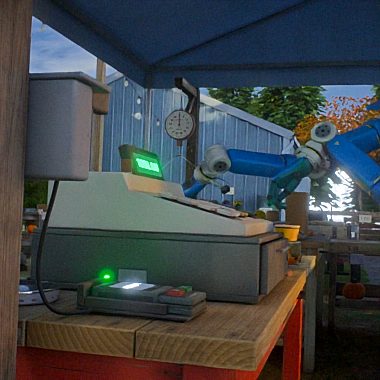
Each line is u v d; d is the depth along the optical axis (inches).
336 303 172.07
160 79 212.77
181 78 184.38
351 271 271.30
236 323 30.31
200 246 37.47
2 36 24.85
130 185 40.07
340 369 133.86
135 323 29.33
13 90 25.82
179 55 209.35
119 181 39.61
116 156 661.23
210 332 27.80
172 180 642.87
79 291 31.42
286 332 80.62
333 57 197.12
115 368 30.20
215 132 632.67
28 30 26.88
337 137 58.33
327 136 58.66
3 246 25.39
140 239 38.55
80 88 27.05
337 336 171.40
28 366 31.49
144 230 38.99
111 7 159.84
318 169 72.09
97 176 40.04
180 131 186.39
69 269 39.77
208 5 176.45
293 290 45.98
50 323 28.86
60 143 26.68
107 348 28.02
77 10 152.68
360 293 177.34
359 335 173.91
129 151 45.89
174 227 38.46
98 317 30.57
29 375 31.45
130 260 38.66
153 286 32.93
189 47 208.42
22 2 26.30
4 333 25.63
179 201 39.09
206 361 26.66
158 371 29.59
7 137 25.46
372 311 169.35
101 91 29.62
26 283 36.59
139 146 654.59
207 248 37.34
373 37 194.00
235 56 205.94
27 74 26.92
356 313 211.76
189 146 202.15
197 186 70.32
